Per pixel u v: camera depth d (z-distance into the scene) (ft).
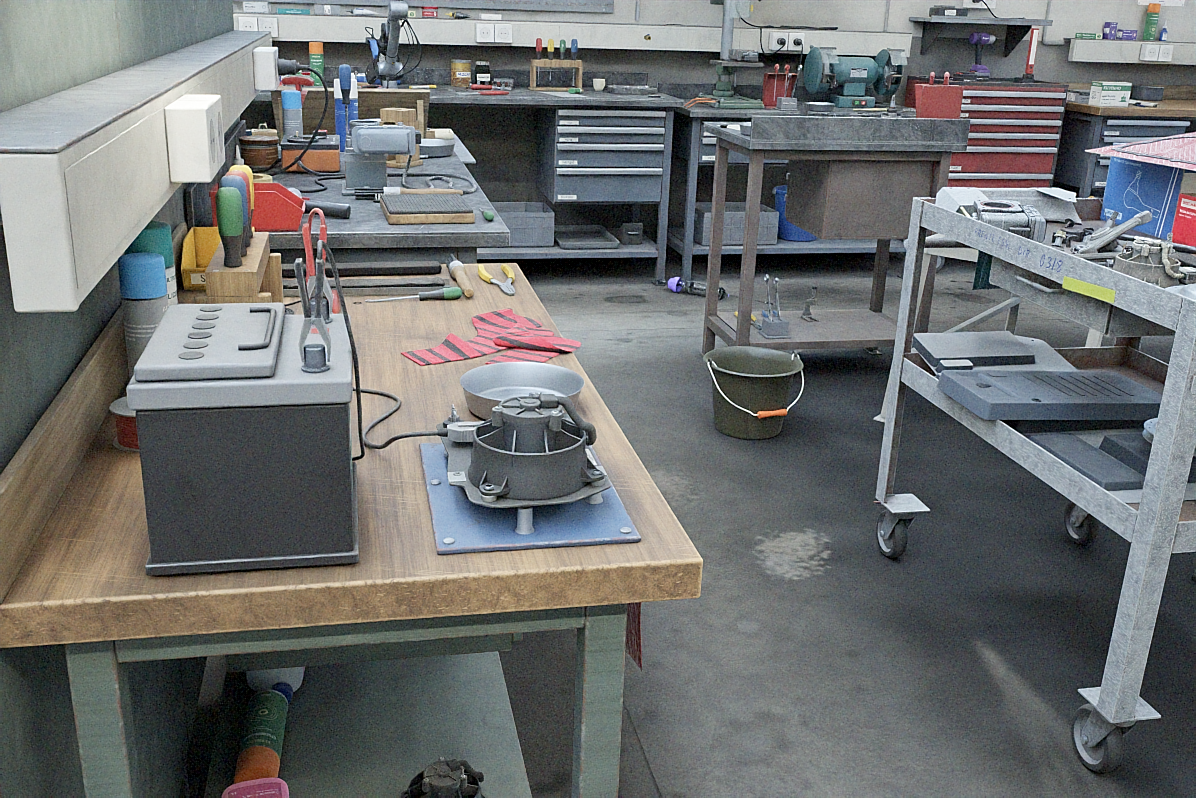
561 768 6.825
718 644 8.206
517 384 4.708
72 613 3.010
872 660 8.069
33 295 2.725
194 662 6.579
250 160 9.369
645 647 8.136
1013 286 7.669
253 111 18.344
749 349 12.614
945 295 18.505
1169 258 6.708
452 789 5.468
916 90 13.004
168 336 3.195
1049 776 6.896
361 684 6.593
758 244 18.988
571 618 3.434
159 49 6.117
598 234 19.387
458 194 7.966
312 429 3.079
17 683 3.254
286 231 7.003
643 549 3.392
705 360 12.094
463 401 4.572
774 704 7.523
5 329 3.266
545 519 3.519
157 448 3.011
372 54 18.420
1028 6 20.358
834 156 12.945
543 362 5.094
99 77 4.616
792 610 8.702
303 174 9.178
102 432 4.129
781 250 18.875
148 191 3.783
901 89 20.398
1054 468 7.022
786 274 19.566
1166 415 6.004
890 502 9.345
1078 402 7.741
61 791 3.668
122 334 4.624
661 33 18.647
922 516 10.394
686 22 19.251
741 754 7.009
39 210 2.665
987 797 6.694
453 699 6.484
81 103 3.600
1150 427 7.431
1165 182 8.231
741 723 7.312
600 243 18.229
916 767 6.941
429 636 3.357
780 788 6.715
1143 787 6.822
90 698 3.207
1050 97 19.143
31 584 3.072
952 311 17.537
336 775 5.819
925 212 8.496
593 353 14.840
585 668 3.504
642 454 11.594
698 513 10.300
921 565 9.475
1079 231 8.129
